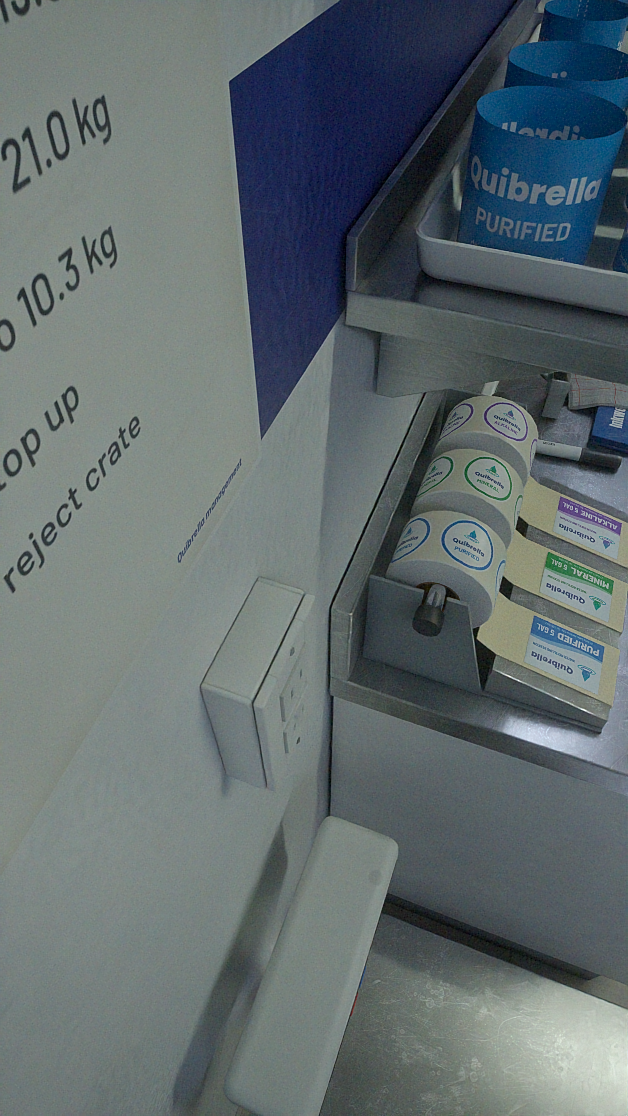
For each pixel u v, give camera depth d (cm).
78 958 28.6
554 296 34.8
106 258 16.7
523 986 115.2
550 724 64.7
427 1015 112.9
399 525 71.2
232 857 51.3
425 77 41.3
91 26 14.0
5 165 13.0
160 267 19.1
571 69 41.0
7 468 15.5
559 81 35.8
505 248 35.2
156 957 39.7
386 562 69.7
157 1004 42.8
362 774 85.3
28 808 20.4
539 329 34.2
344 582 60.4
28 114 13.1
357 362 45.0
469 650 61.5
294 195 27.8
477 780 74.5
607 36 46.1
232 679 33.5
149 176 17.4
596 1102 105.0
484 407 69.7
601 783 64.2
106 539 20.5
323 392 39.6
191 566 27.2
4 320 14.1
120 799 28.2
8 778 19.0
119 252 17.1
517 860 88.4
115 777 27.1
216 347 23.8
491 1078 107.3
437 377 48.1
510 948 125.5
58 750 21.2
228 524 31.2
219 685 33.4
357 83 30.9
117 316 17.8
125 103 15.7
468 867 97.4
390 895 127.5
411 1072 108.0
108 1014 34.3
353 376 45.1
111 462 19.6
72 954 27.9
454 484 63.2
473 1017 112.6
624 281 32.8
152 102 16.6
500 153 32.2
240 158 22.7
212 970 56.3
